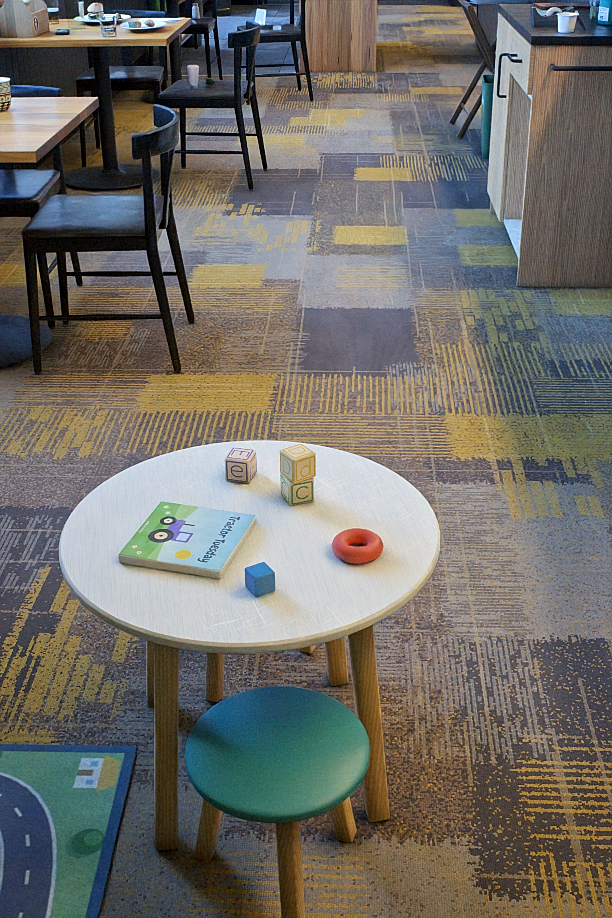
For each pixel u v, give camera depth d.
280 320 3.850
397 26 11.066
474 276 4.242
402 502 1.799
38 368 3.445
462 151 6.119
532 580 2.432
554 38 3.706
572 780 1.896
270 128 6.722
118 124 6.890
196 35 9.745
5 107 3.450
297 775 1.531
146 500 1.814
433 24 11.184
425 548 1.677
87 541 1.705
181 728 2.024
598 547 2.546
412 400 3.260
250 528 1.717
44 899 1.681
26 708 2.077
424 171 5.722
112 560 1.657
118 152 6.196
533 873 1.721
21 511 2.720
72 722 2.041
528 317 3.850
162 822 1.745
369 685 1.704
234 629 1.503
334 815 1.747
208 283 4.204
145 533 1.694
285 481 1.784
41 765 1.936
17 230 4.864
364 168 5.793
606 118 3.830
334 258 4.457
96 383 3.395
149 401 3.275
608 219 3.998
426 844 1.776
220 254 4.520
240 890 1.699
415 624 2.295
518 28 4.014
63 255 3.709
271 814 1.473
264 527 1.736
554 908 1.662
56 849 1.768
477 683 2.127
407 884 1.706
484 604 2.355
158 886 1.707
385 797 1.798
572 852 1.757
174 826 1.752
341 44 8.483
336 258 4.456
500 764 1.933
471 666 2.172
